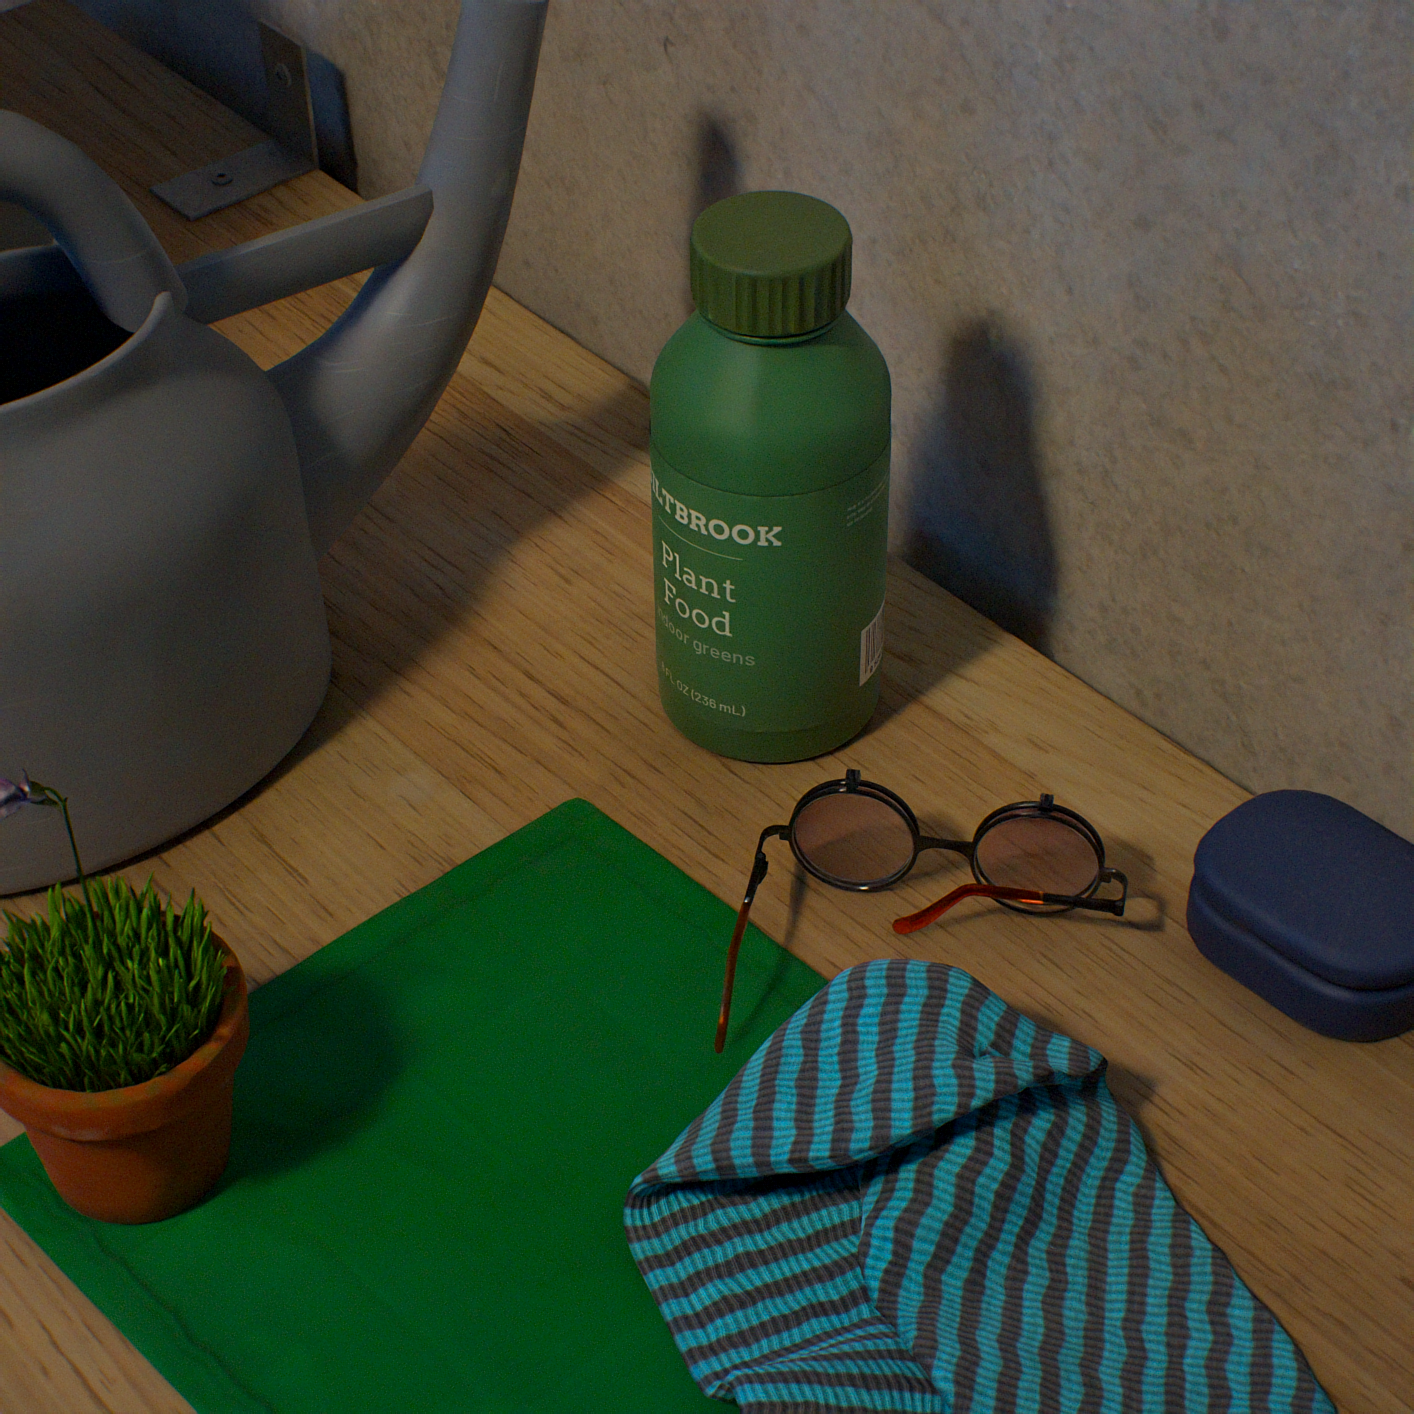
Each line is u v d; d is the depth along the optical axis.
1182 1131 0.623
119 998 0.577
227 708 0.683
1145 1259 0.592
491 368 0.845
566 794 0.706
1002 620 0.783
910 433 0.777
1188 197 0.653
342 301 0.873
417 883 0.684
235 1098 0.633
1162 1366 0.573
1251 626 0.704
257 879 0.686
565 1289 0.592
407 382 0.711
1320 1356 0.579
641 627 0.754
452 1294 0.592
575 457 0.811
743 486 0.653
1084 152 0.673
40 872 0.676
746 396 0.644
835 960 0.663
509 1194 0.611
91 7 1.052
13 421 0.619
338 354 0.708
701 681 0.699
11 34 1.001
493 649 0.748
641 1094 0.631
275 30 0.908
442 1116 0.628
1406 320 0.618
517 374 0.842
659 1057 0.640
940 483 0.777
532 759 0.716
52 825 0.668
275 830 0.698
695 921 0.671
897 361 0.767
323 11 0.921
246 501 0.662
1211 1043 0.642
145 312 0.650
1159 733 0.720
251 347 0.855
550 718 0.727
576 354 0.849
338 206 0.914
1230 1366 0.573
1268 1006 0.650
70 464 0.629
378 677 0.741
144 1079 0.576
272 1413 0.571
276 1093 0.634
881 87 0.720
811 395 0.645
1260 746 0.722
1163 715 0.747
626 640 0.750
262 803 0.706
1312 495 0.666
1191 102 0.639
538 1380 0.575
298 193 0.920
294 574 0.693
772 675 0.690
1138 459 0.708
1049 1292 0.583
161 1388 0.577
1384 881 0.643
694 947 0.665
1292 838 0.653
